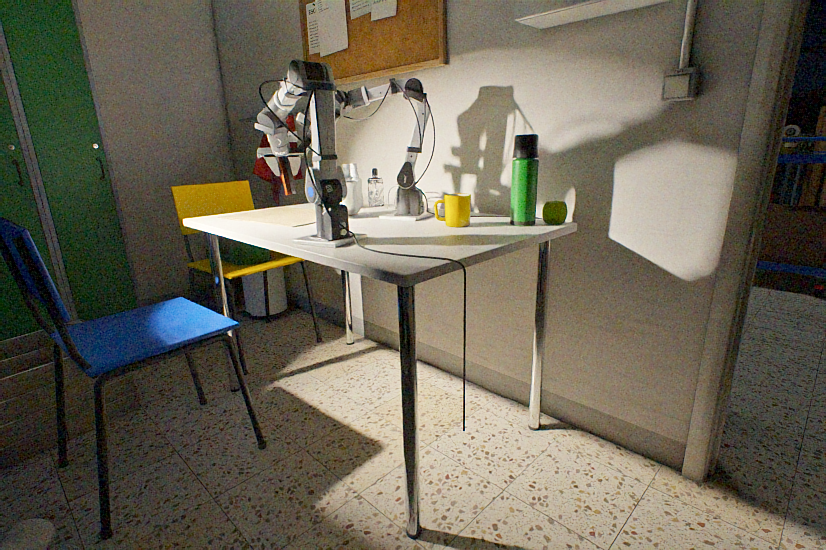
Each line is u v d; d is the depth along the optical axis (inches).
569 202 55.14
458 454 56.93
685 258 47.47
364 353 85.56
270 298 102.99
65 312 40.78
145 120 101.94
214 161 114.44
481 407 66.97
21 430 57.13
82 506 50.15
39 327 80.88
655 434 54.02
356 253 41.22
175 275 112.72
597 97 50.10
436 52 63.41
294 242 46.00
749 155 41.33
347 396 70.91
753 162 41.27
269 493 51.31
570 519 46.67
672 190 46.91
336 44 77.35
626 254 51.69
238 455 57.85
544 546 43.63
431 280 75.27
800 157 105.57
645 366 53.04
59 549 38.87
